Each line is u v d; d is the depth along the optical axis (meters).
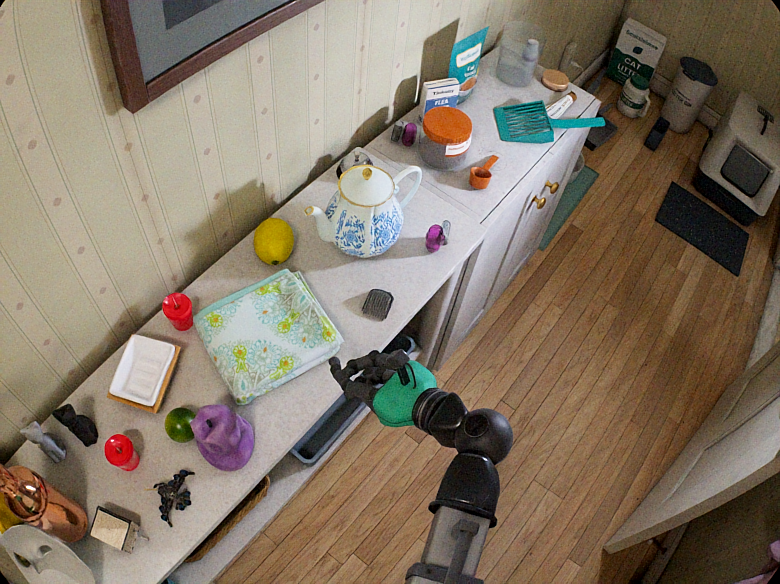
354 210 1.007
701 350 1.991
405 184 1.225
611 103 2.653
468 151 1.325
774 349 1.559
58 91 0.591
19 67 0.512
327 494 1.635
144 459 0.868
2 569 0.914
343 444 1.724
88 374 0.956
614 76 2.835
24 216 0.652
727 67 2.429
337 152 1.258
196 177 0.922
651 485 1.699
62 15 0.521
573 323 2.015
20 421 0.840
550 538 1.599
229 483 0.863
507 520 1.625
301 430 0.922
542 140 1.352
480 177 1.272
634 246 2.235
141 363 0.934
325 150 1.212
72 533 0.739
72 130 0.648
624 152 2.544
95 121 0.674
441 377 1.869
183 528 0.815
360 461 1.698
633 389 1.887
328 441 1.305
